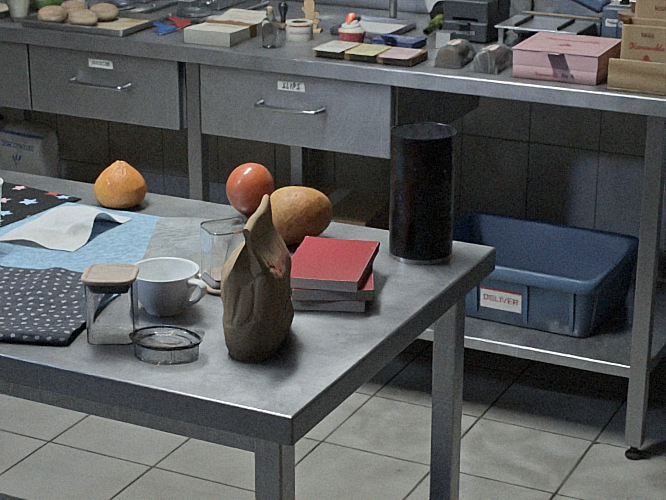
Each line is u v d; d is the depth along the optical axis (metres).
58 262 2.385
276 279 2.021
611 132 4.205
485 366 4.260
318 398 1.939
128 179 2.629
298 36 3.948
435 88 3.626
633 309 4.010
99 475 3.655
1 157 4.657
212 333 2.129
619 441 3.830
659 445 3.809
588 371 4.230
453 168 2.372
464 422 3.928
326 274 2.210
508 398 4.064
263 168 2.572
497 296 3.888
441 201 2.366
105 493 3.573
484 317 3.930
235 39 3.912
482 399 4.059
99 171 5.016
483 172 4.410
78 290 2.245
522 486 3.613
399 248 2.398
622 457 3.748
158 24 4.064
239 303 2.021
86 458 3.737
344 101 3.768
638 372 3.657
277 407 1.907
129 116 4.065
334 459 3.735
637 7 3.556
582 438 3.847
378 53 3.724
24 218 2.588
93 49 4.025
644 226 3.541
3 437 3.844
